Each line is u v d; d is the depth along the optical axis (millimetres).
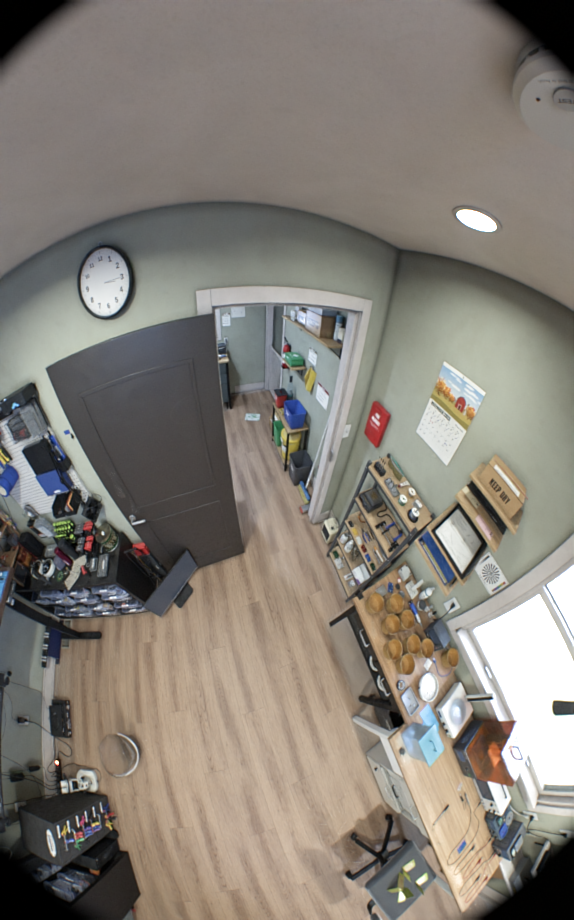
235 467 2965
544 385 355
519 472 507
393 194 334
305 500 2601
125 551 1280
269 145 235
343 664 1416
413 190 275
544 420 376
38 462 686
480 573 697
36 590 795
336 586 1931
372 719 1054
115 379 716
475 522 617
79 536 1118
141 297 648
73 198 184
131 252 523
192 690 1181
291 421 2521
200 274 701
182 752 807
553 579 328
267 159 289
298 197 515
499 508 509
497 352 533
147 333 690
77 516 1089
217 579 1908
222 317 3387
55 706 567
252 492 2693
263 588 1895
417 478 1142
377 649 903
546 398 355
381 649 900
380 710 1019
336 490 2188
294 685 1305
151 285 640
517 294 369
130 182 253
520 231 150
